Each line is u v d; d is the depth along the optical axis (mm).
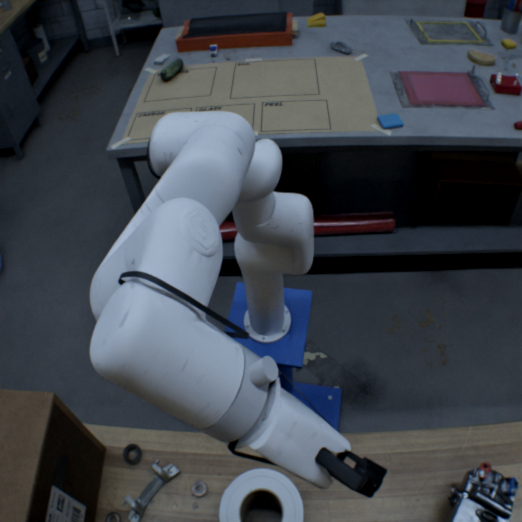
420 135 1519
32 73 3677
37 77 3771
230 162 485
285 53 1986
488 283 2165
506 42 1906
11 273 2536
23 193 3016
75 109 3676
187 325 315
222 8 3259
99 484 875
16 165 3257
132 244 356
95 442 880
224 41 2050
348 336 2075
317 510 817
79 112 3632
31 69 3657
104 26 4338
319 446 359
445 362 1928
